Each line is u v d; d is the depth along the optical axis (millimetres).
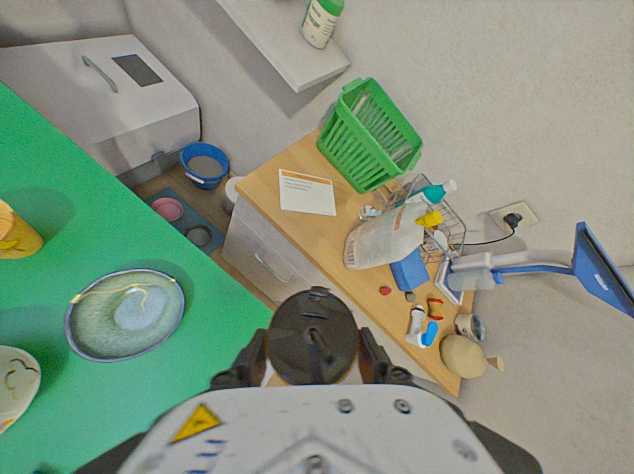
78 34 805
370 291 505
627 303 397
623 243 492
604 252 370
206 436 56
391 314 517
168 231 380
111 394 292
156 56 942
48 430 260
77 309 276
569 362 467
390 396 70
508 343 575
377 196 608
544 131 438
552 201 510
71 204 328
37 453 252
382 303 513
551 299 577
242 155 1099
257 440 55
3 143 311
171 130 948
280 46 421
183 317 355
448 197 644
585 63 358
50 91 688
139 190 1061
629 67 339
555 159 457
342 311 146
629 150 395
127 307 316
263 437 56
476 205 614
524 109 432
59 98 694
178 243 383
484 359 496
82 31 807
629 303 395
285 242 517
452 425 61
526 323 578
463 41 415
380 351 114
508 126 462
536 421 440
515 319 605
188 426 59
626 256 506
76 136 694
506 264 560
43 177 321
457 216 634
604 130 395
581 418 404
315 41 467
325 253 472
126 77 816
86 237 325
